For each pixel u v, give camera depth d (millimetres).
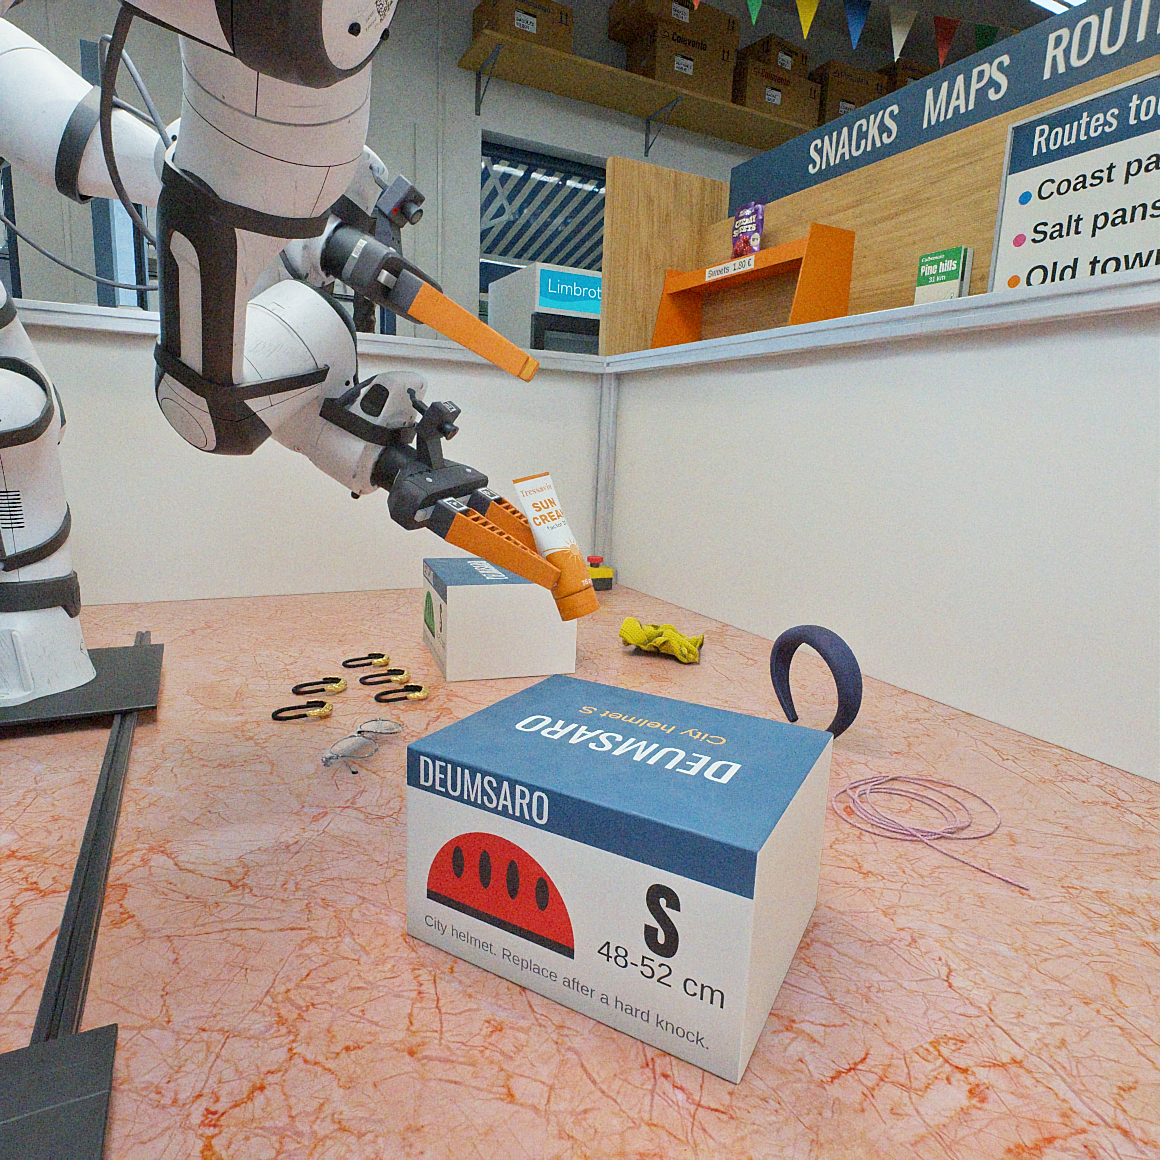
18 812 695
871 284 1732
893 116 1668
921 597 1127
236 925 550
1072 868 671
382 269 626
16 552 881
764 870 418
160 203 487
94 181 757
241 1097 409
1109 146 1268
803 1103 419
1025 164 1394
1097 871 668
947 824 742
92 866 586
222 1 301
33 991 478
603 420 1890
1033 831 735
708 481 1580
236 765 810
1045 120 1359
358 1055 439
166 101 2946
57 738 861
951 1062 451
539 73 3440
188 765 805
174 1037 447
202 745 857
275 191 480
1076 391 917
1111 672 896
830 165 1834
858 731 980
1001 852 694
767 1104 417
